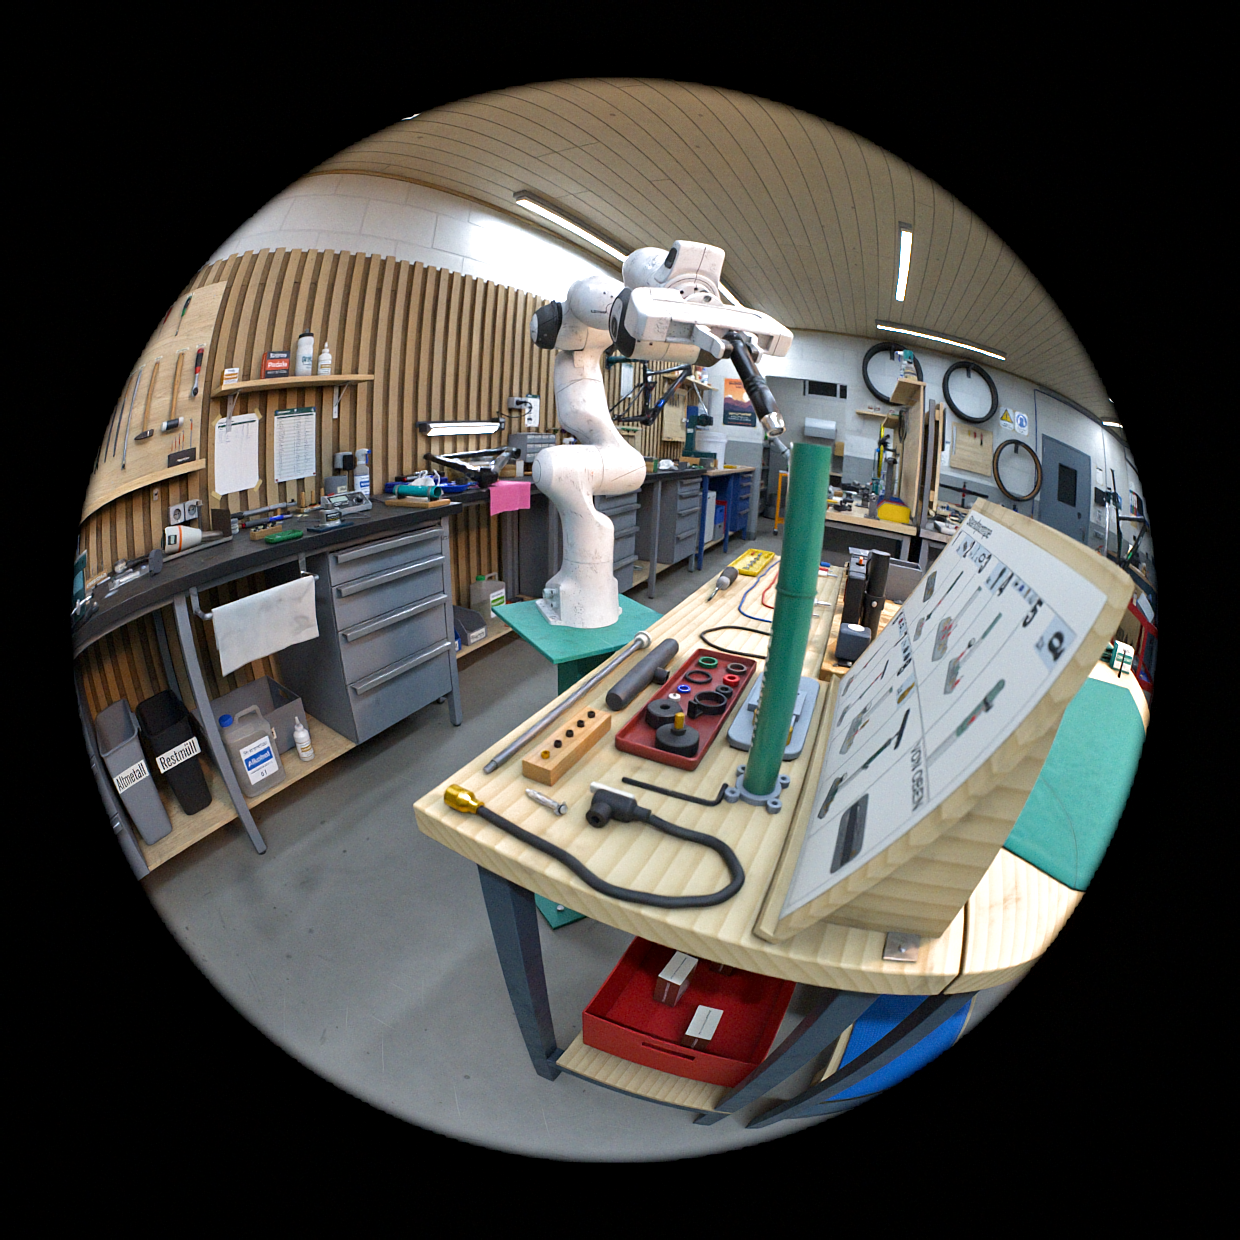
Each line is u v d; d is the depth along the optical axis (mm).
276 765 1321
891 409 4792
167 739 976
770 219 2249
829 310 4057
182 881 925
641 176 1872
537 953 528
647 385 3676
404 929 1094
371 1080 570
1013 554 318
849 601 763
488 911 483
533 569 3147
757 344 527
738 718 568
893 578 998
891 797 290
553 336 939
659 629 853
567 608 1128
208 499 1377
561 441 3447
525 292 2750
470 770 477
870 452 5177
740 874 350
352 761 1773
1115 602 141
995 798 226
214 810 1125
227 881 1039
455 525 2715
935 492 1978
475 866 1365
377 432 2066
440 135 1166
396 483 2126
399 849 1383
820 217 2034
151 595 798
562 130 1325
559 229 2713
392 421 2127
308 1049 573
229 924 879
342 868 1256
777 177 1647
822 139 1047
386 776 1719
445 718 2141
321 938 983
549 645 1035
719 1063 526
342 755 1799
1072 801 356
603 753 519
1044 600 231
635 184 1983
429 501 1704
